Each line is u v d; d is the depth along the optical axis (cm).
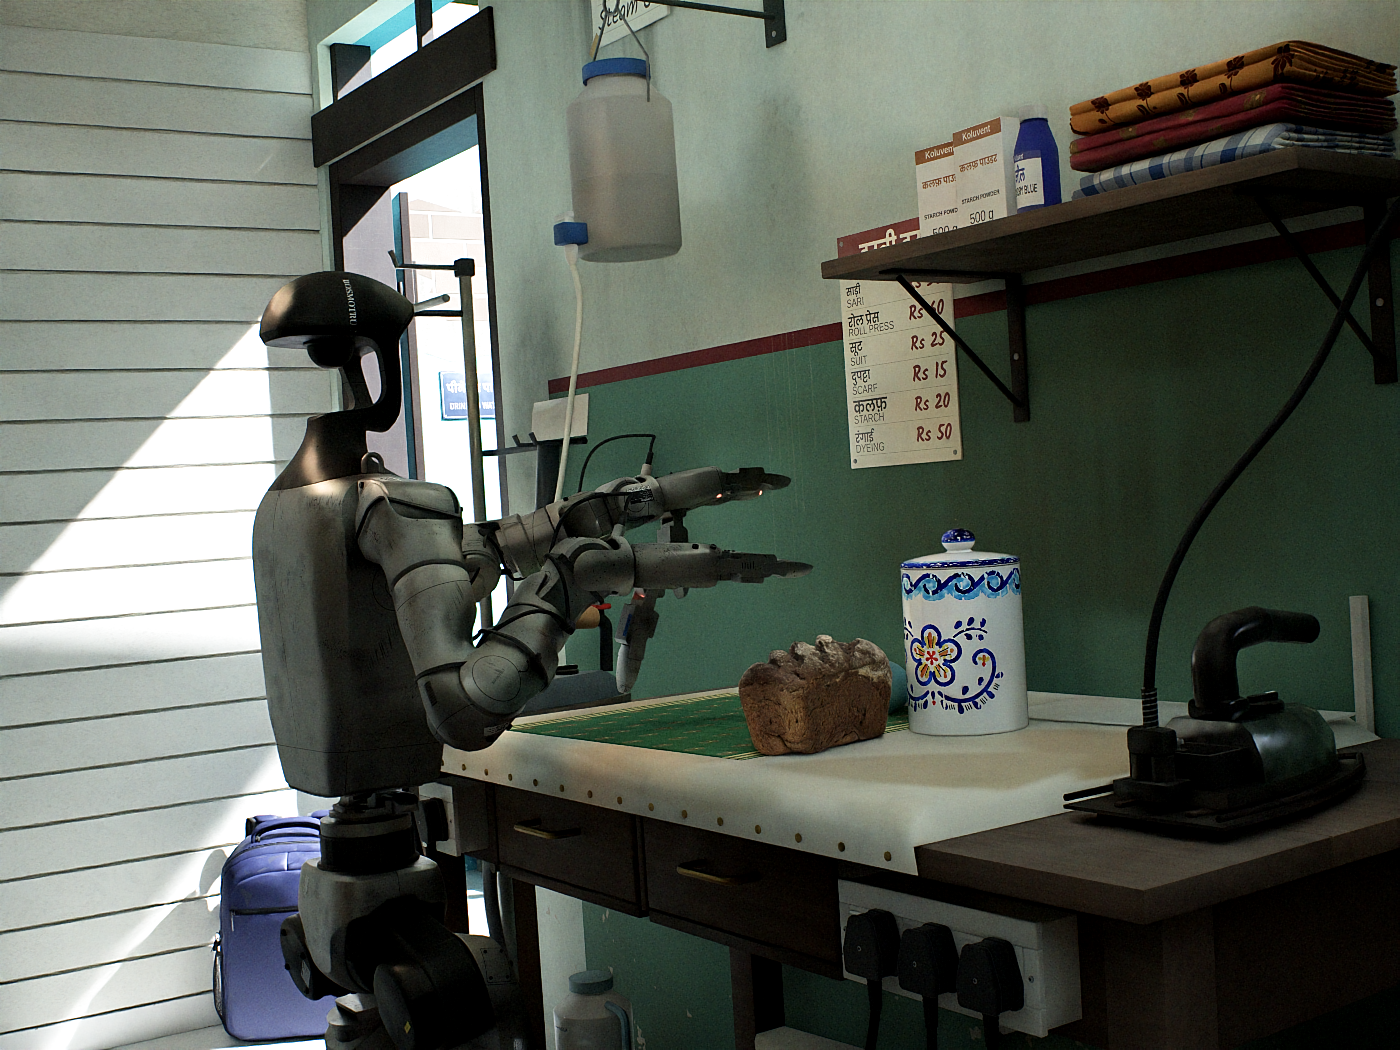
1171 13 180.9
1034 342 201.1
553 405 248.0
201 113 368.5
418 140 340.9
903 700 180.5
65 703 349.0
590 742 175.5
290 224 379.7
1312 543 170.4
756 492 195.9
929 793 133.6
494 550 177.3
